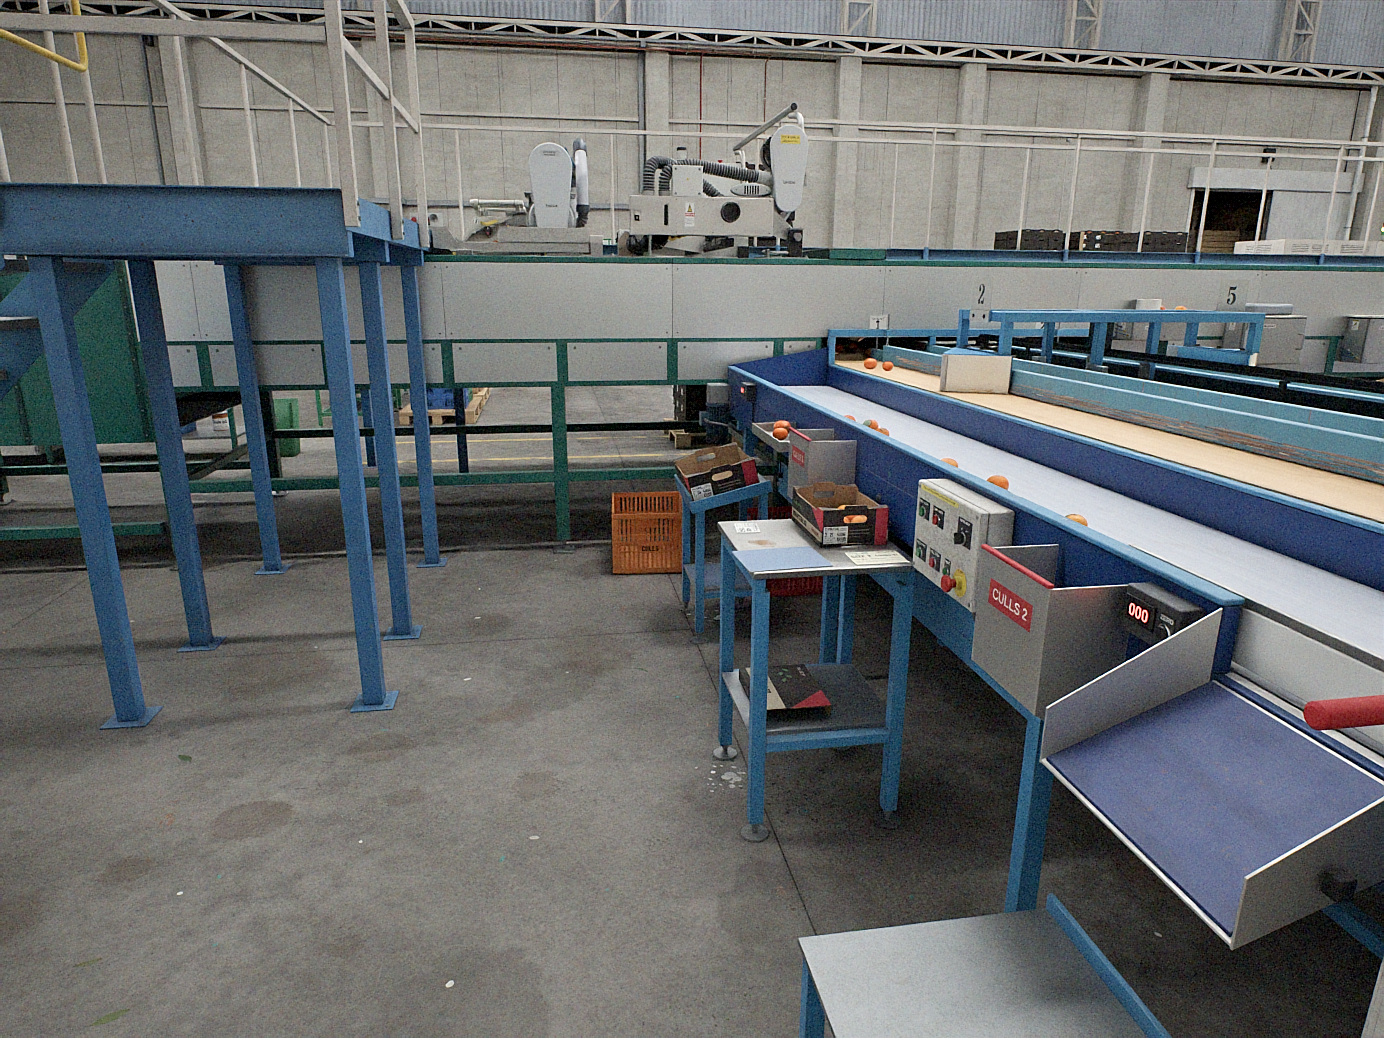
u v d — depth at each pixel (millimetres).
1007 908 2029
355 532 3021
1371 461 1990
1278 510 1874
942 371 3612
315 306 4468
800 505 2606
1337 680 1133
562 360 4747
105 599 2943
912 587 2320
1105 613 1462
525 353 4709
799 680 2643
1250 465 2183
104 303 4304
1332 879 899
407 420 9459
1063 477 2594
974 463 2790
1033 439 2830
